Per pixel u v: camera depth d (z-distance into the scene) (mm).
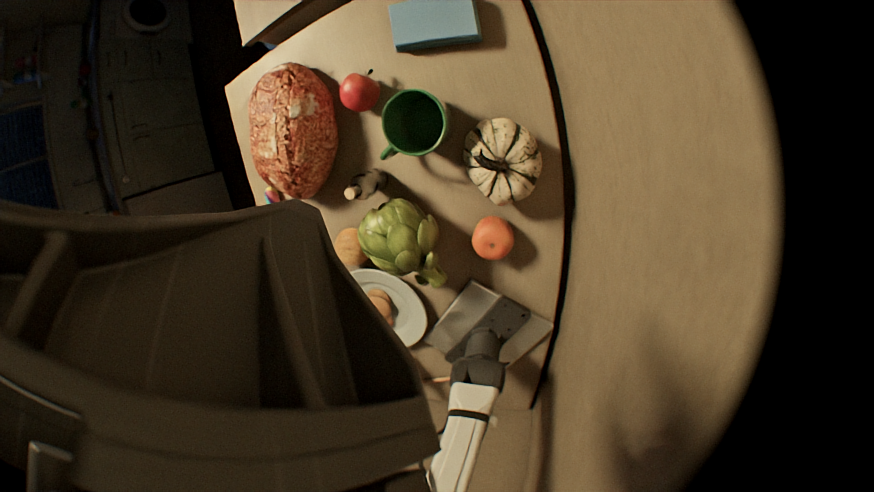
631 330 98
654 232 83
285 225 76
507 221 326
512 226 323
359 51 363
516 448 321
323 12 445
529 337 337
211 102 1778
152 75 1375
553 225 287
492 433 387
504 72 265
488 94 288
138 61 1270
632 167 107
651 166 82
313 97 373
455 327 415
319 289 65
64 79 1112
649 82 64
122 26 1146
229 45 1489
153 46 1350
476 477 298
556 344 322
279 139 393
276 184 454
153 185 1410
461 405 234
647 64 60
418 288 446
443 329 431
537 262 313
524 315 327
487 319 365
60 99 1114
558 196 273
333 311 61
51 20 826
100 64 1038
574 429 144
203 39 1625
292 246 71
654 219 83
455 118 324
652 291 80
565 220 315
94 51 973
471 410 221
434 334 445
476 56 277
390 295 479
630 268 114
